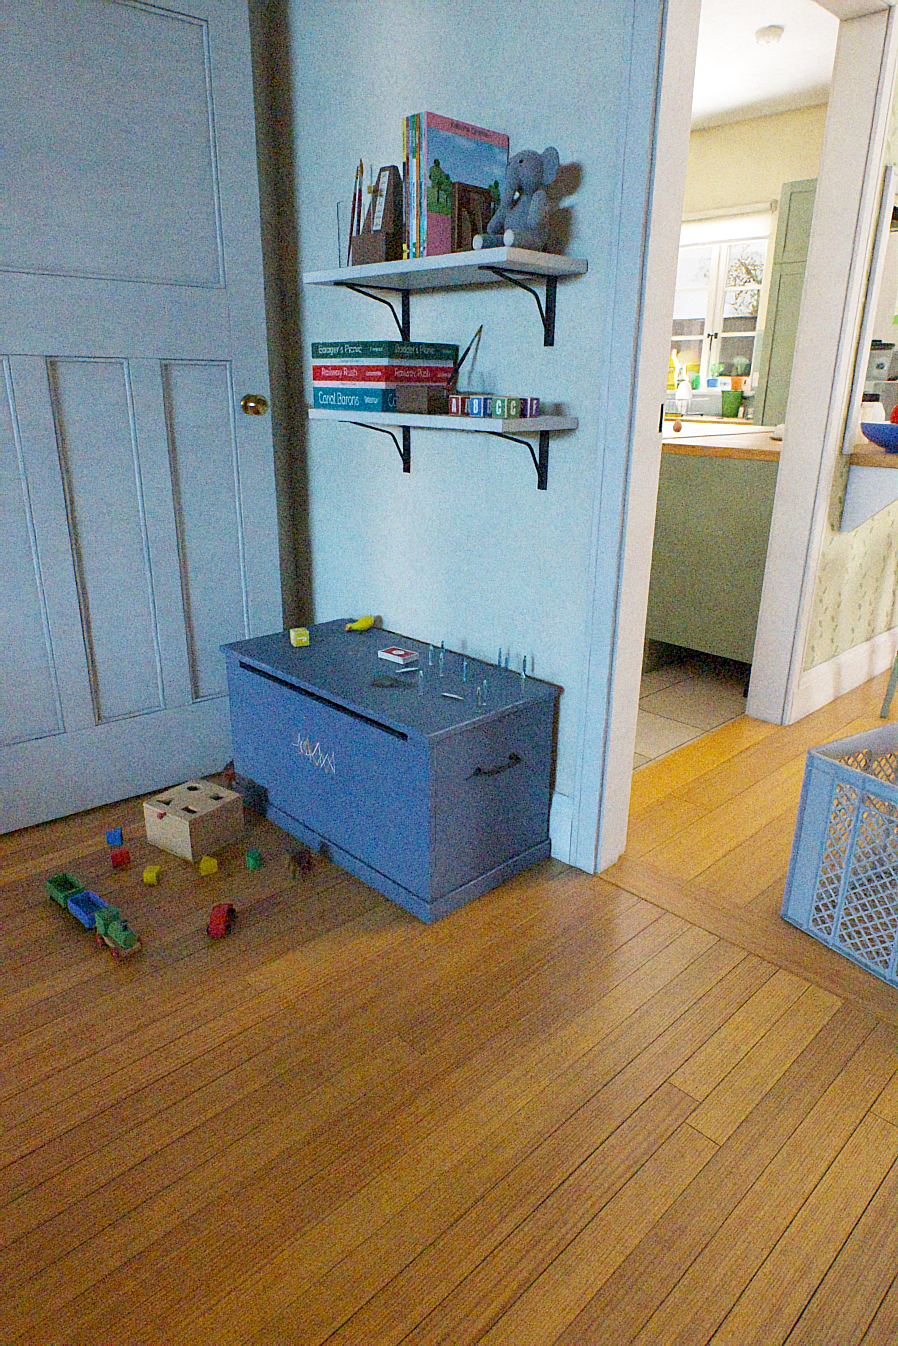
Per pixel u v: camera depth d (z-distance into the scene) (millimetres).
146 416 2115
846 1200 1230
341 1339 1043
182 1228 1176
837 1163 1288
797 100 4842
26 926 1813
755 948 1771
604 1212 1207
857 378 2651
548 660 1999
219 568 2358
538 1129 1339
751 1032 1546
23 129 1810
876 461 2737
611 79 1568
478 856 1912
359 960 1722
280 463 2549
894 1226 1193
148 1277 1111
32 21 1772
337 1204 1213
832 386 2572
